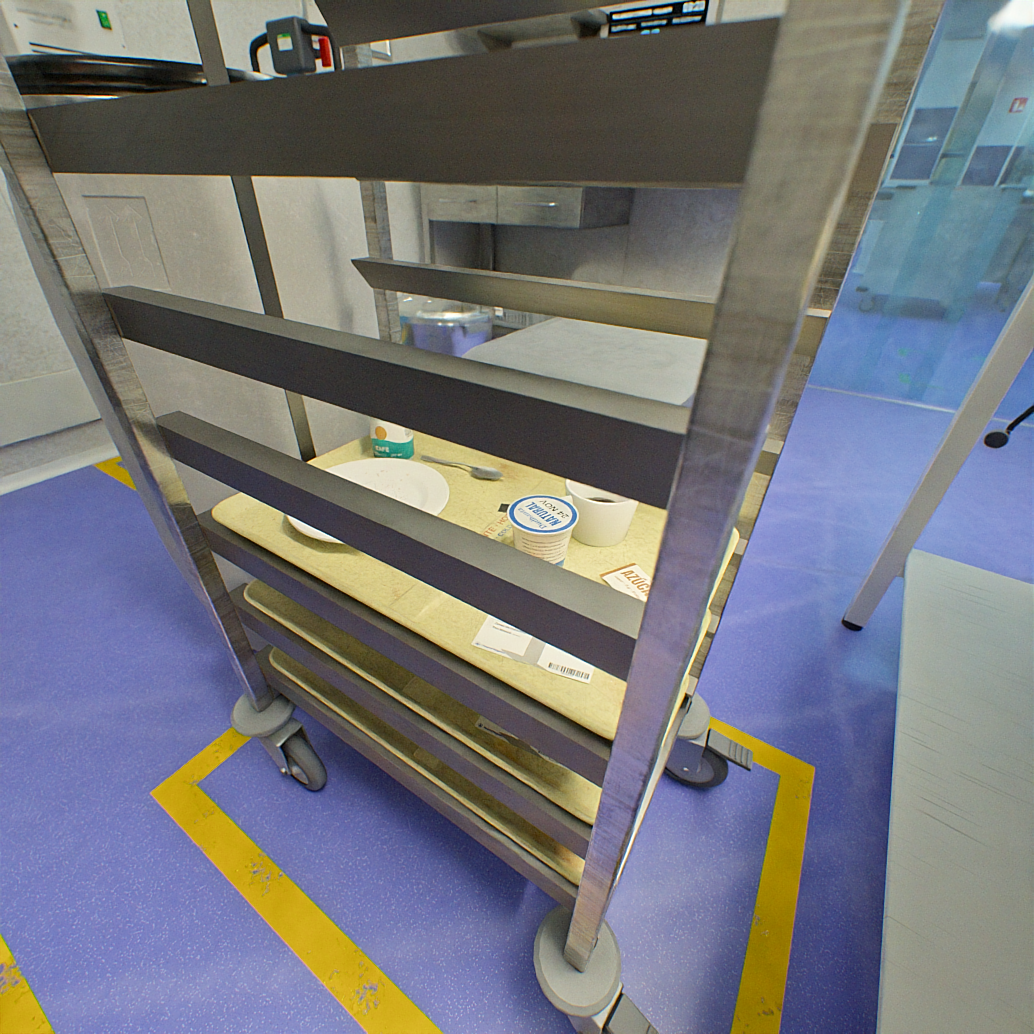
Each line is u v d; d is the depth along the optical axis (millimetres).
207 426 501
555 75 170
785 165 130
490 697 394
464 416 267
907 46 335
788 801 828
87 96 533
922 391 2574
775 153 130
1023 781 628
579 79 167
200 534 575
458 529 359
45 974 632
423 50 2374
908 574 967
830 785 852
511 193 2234
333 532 408
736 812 812
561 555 483
